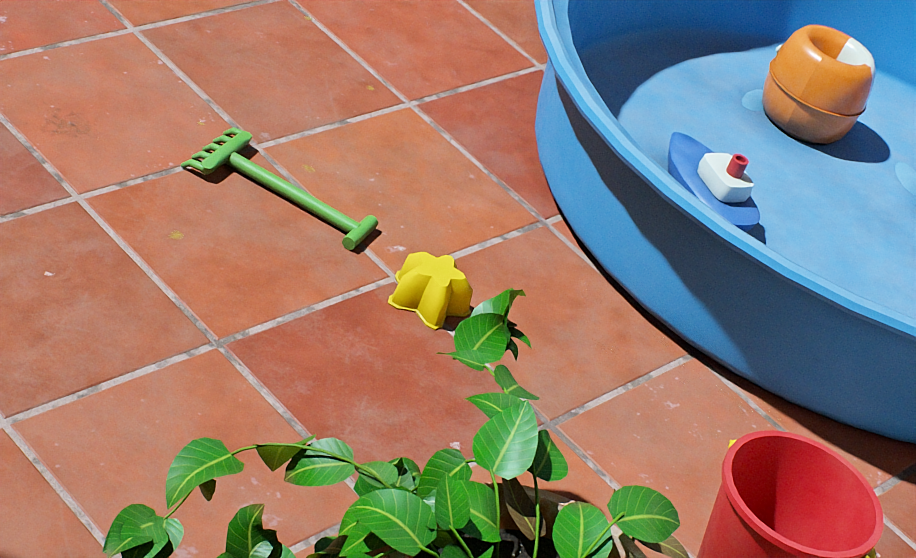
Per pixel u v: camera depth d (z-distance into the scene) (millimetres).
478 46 2395
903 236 2331
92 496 1591
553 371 1915
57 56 2092
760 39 2613
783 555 1600
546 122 2160
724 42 2590
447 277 1911
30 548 1526
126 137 2010
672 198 1868
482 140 2221
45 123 1986
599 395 1907
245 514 1531
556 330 1972
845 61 2436
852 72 2372
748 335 1937
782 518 1745
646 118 2370
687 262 1942
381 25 2363
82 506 1578
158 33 2192
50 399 1666
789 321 1901
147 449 1654
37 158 1937
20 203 1869
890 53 2618
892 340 1868
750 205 2206
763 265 1830
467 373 1871
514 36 2445
